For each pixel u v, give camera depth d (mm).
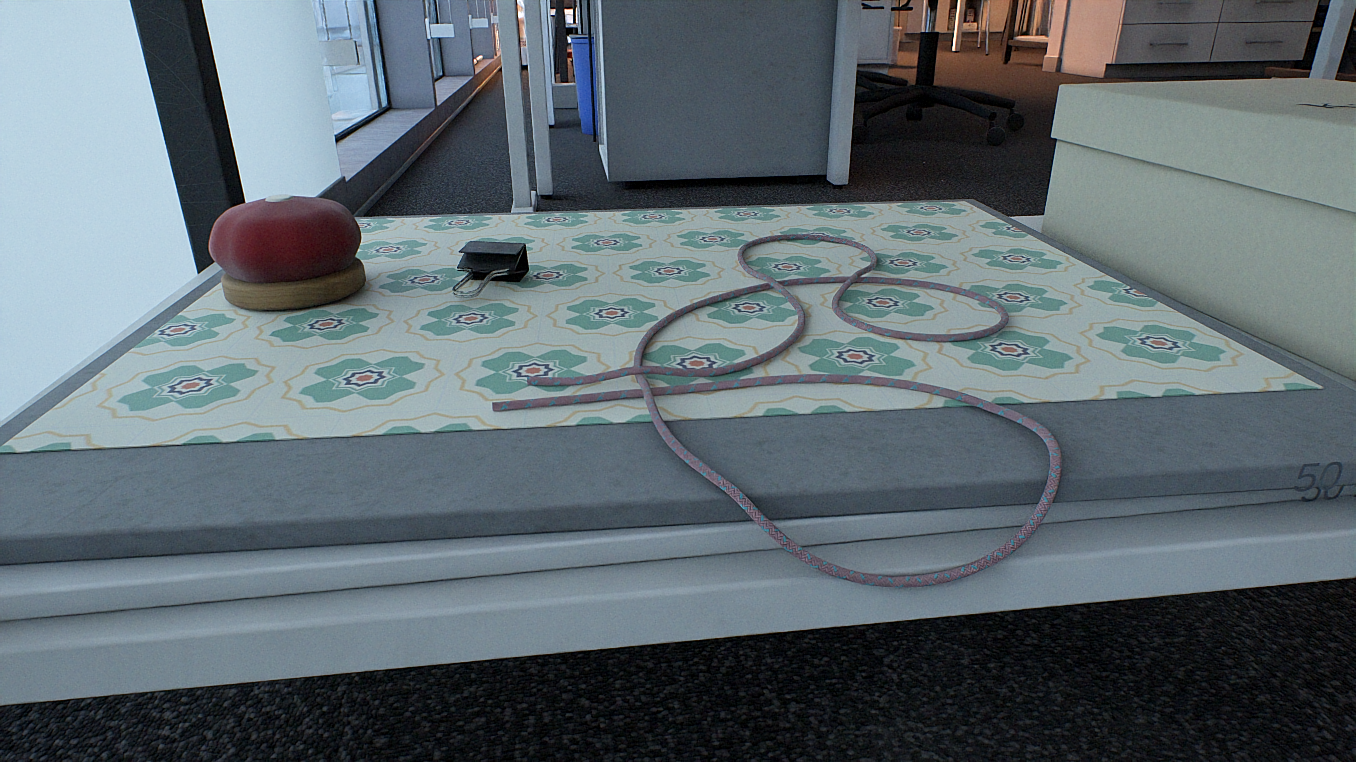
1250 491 280
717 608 249
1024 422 288
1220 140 433
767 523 248
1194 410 304
